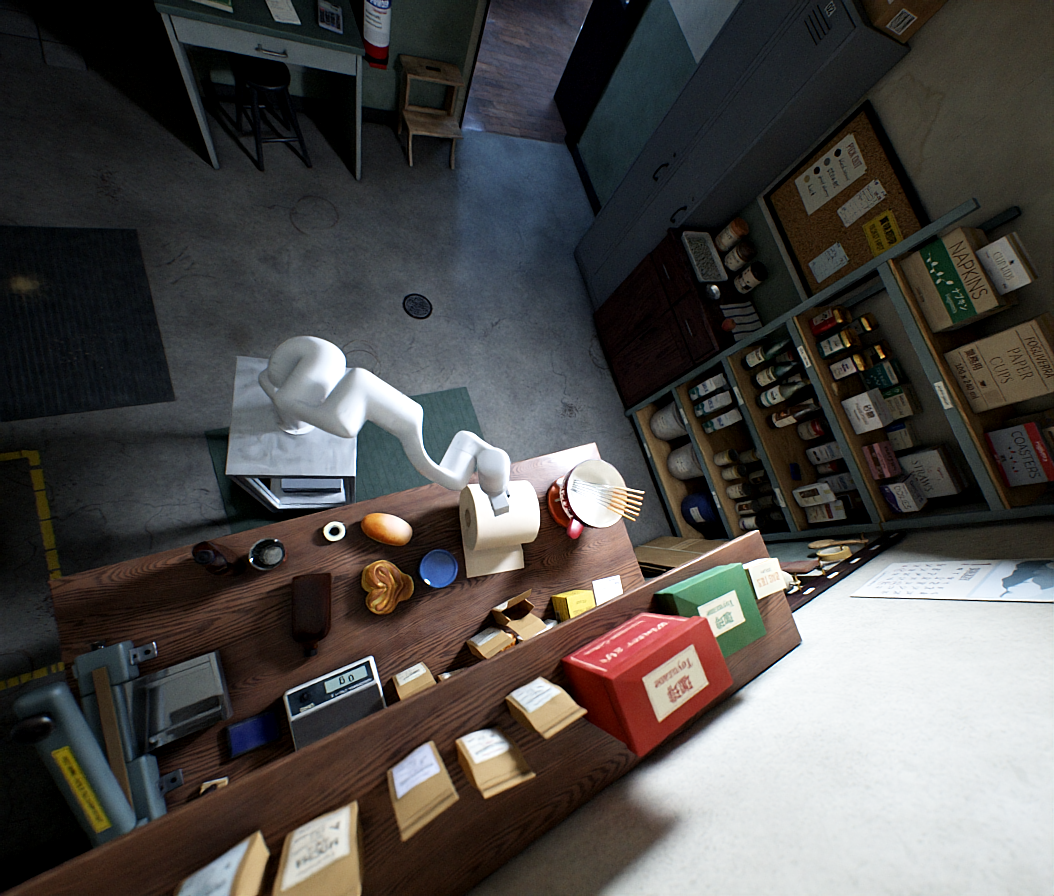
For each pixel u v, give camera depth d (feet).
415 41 7.629
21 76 6.350
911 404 5.724
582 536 4.942
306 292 7.290
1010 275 4.255
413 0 7.061
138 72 7.069
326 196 7.902
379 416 2.676
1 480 5.166
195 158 7.095
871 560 4.794
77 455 5.515
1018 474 4.448
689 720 2.827
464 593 4.222
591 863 2.026
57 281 5.883
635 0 8.345
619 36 8.868
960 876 1.475
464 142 9.652
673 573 3.082
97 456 5.595
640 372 8.722
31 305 5.700
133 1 7.344
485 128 10.037
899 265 4.879
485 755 1.982
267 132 7.742
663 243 7.476
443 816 2.114
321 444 4.317
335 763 1.991
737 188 6.871
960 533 4.713
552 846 2.208
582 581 4.794
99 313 5.989
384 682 3.742
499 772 1.890
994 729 2.025
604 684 2.107
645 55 8.507
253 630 3.454
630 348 8.830
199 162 7.105
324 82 7.791
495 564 4.415
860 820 1.796
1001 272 4.296
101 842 2.540
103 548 5.390
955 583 3.568
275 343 6.871
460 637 4.101
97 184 6.401
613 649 2.412
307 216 7.648
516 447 8.206
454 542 4.310
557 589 4.644
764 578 3.220
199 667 3.097
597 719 2.326
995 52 4.702
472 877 2.099
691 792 2.261
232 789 1.822
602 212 8.947
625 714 2.018
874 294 6.141
